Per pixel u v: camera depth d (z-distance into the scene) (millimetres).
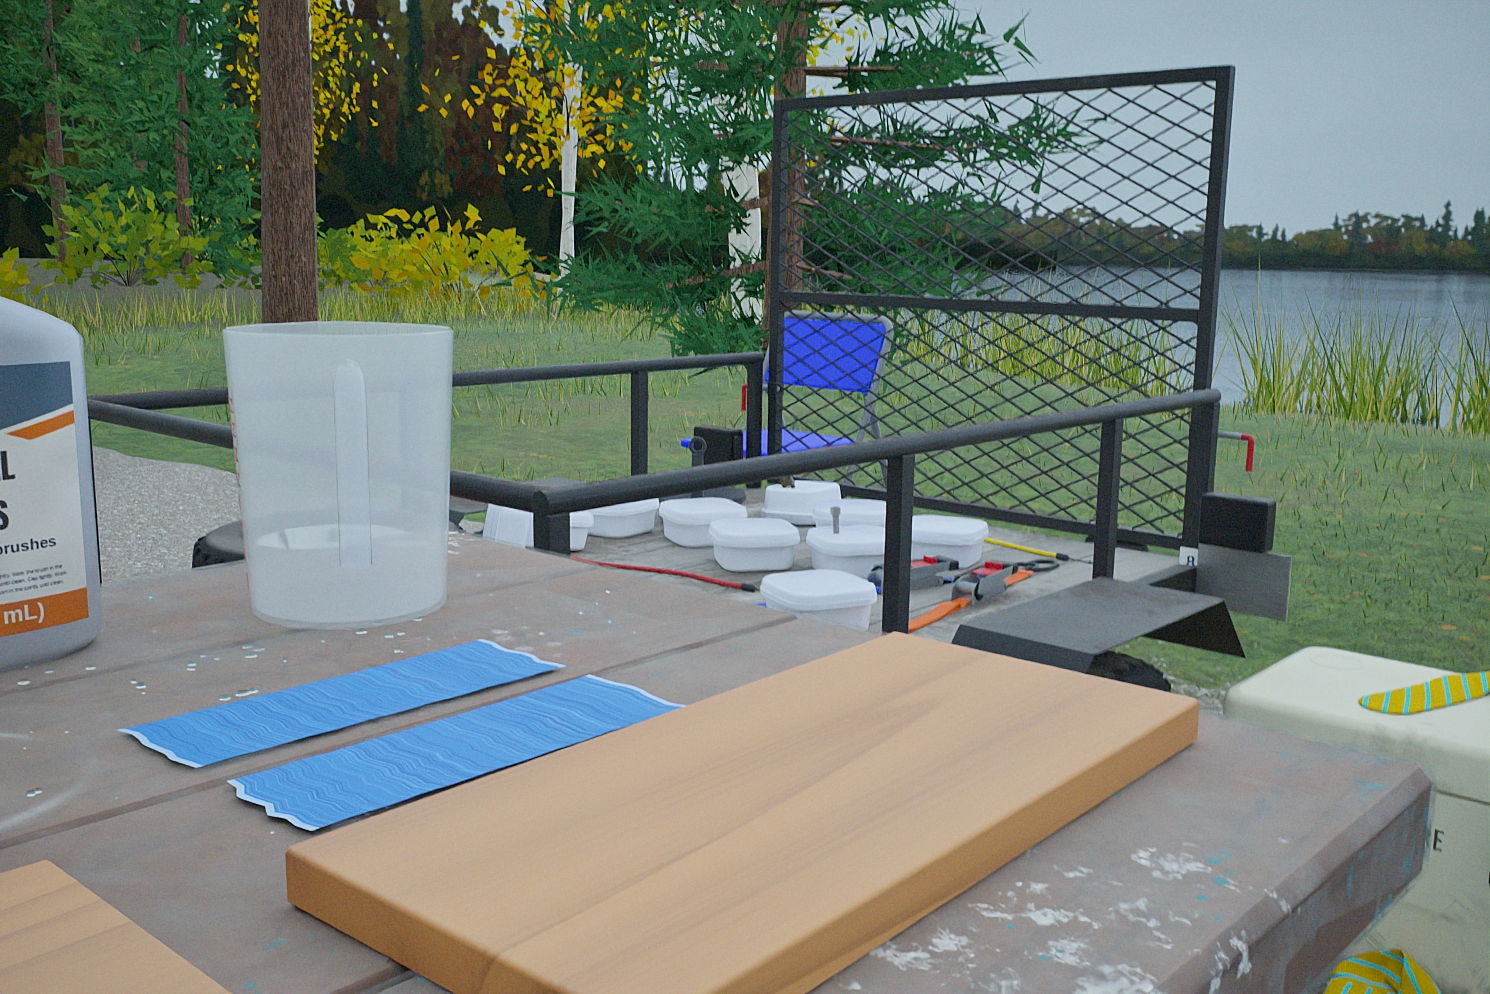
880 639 514
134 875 349
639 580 664
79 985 260
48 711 468
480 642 547
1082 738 413
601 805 358
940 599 2215
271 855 361
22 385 497
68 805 391
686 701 489
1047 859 365
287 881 331
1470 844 1794
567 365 2750
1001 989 301
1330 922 376
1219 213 2436
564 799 361
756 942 289
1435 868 1827
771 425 3194
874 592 2001
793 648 556
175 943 315
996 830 353
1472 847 1793
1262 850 373
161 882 345
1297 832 385
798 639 568
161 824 379
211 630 567
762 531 2379
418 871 319
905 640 514
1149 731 423
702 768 384
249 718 459
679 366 2974
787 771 383
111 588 632
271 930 322
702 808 357
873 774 382
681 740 406
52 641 518
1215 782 421
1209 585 2468
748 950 285
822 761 391
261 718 459
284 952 312
